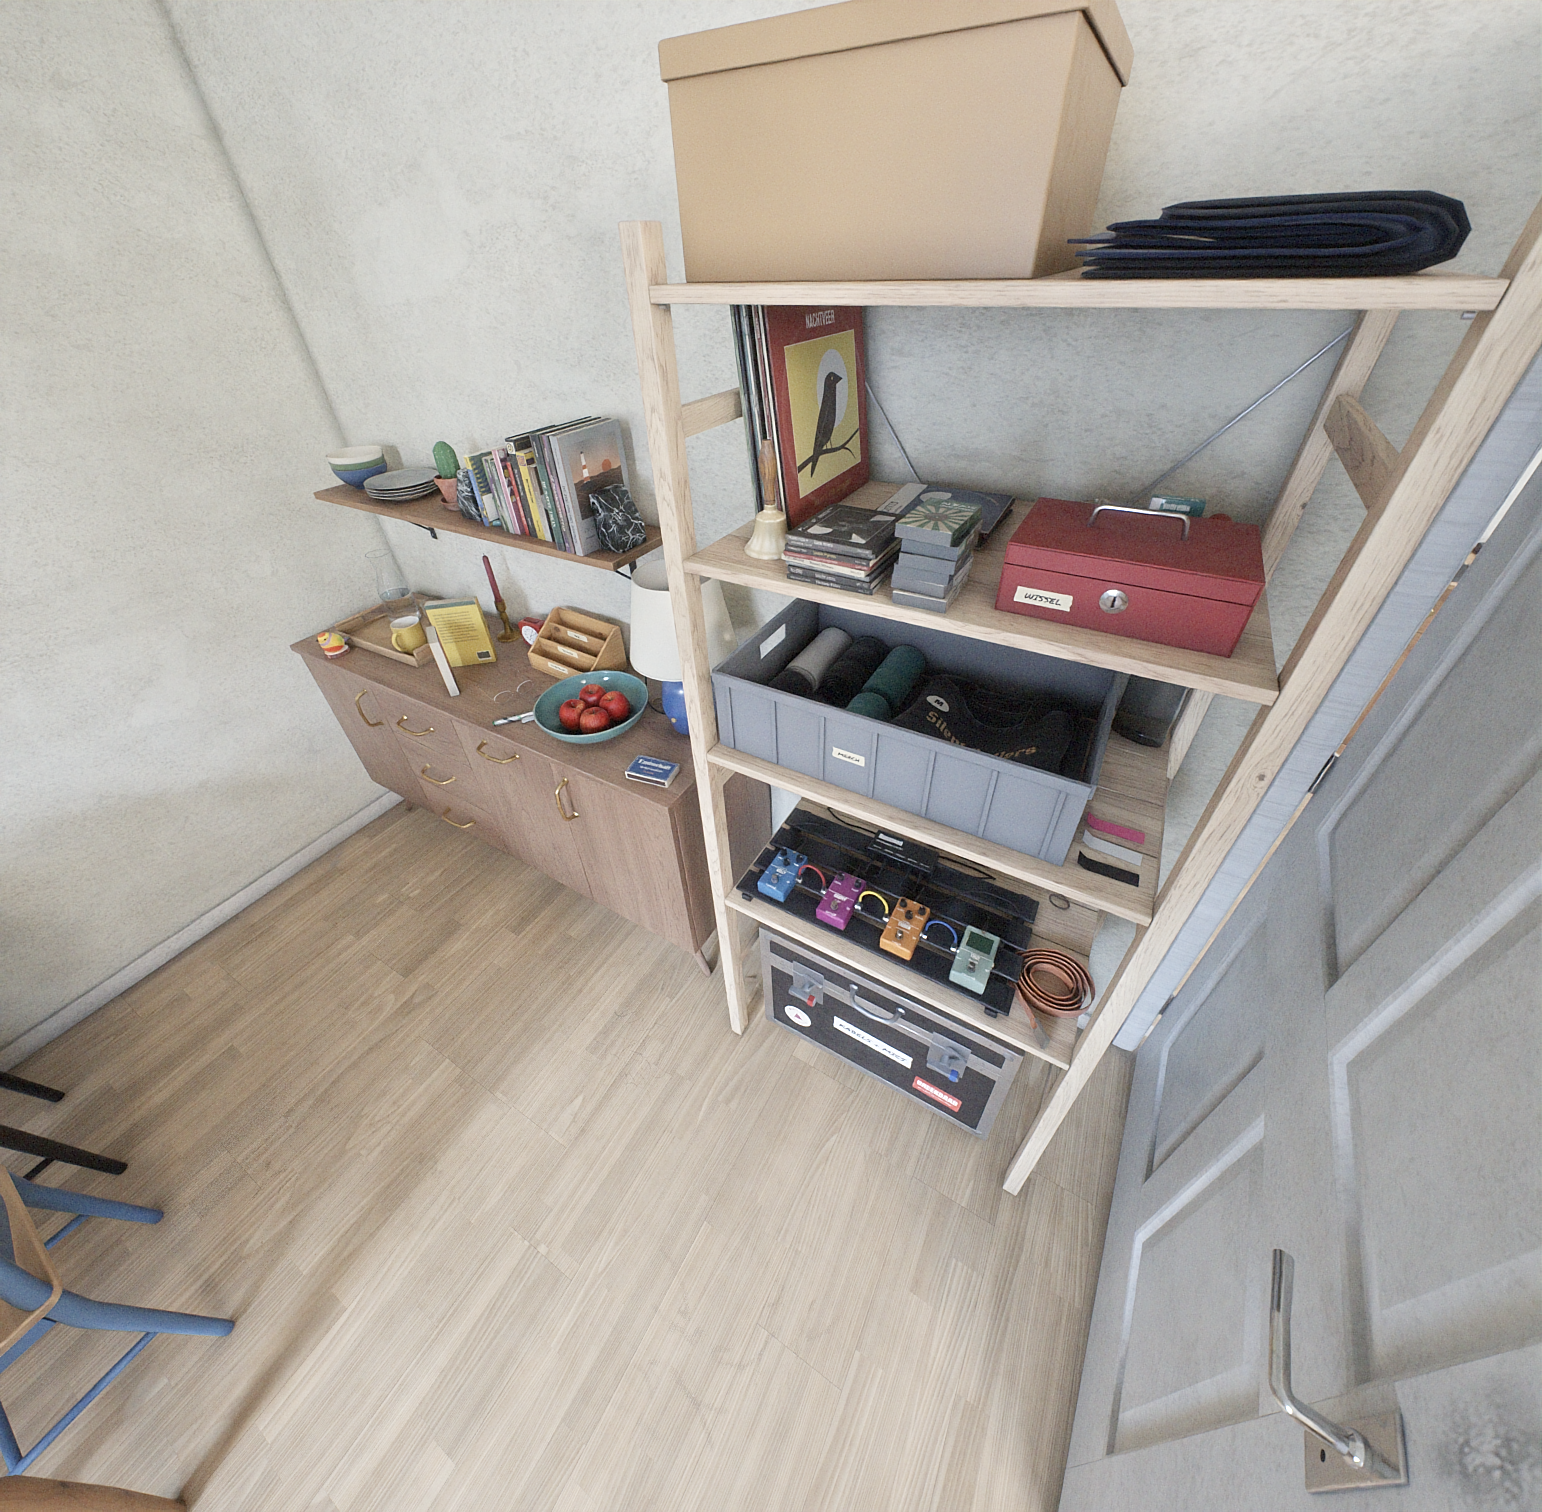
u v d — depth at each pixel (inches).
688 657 40.29
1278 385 33.76
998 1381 48.30
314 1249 55.87
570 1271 54.21
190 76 60.67
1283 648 40.50
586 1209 57.71
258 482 74.27
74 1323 41.86
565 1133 62.77
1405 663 37.20
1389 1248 22.15
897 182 23.37
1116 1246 51.11
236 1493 44.85
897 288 23.33
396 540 87.76
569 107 44.71
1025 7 19.31
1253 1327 28.82
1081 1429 44.29
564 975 76.60
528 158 48.27
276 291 70.80
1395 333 30.83
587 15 41.03
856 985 54.40
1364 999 28.92
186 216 63.05
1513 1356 16.34
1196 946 55.94
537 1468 45.42
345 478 72.62
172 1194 59.48
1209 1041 47.41
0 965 66.54
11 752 62.88
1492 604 30.86
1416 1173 22.17
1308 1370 23.74
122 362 62.04
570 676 70.51
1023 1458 45.21
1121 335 36.13
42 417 58.59
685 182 26.93
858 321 41.23
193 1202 58.93
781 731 41.38
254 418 72.26
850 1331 50.75
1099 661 27.05
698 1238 55.80
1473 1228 19.10
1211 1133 40.53
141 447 64.87
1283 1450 23.50
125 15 56.28
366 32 49.38
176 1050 70.46
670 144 42.69
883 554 31.98
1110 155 32.46
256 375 71.34
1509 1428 15.79
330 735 89.82
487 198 51.89
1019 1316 51.20
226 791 80.38
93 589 64.72
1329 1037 30.70
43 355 57.62
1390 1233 22.36
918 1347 49.91
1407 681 36.11
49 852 67.41
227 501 72.24
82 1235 57.12
